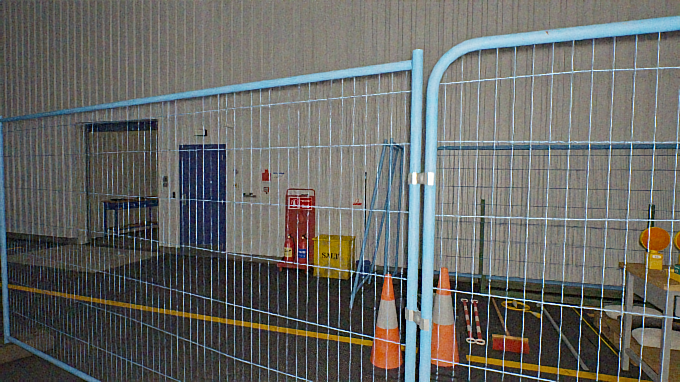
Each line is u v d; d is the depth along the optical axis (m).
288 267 5.719
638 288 2.733
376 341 2.886
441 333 2.715
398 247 5.206
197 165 6.568
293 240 5.824
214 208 6.499
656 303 2.488
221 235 6.480
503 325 3.550
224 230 6.457
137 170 9.533
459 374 2.612
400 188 5.148
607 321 3.506
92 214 8.346
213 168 6.469
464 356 2.839
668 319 2.315
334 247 5.382
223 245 6.477
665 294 2.331
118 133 8.948
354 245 5.671
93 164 8.019
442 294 2.744
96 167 8.410
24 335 3.036
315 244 5.470
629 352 2.774
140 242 7.951
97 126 7.615
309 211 5.890
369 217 4.071
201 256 6.628
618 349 3.216
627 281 2.837
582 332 3.568
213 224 6.520
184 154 6.642
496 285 4.995
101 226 8.575
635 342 3.054
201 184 6.560
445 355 2.693
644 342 2.946
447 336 2.708
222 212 6.456
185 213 6.692
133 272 5.534
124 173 9.150
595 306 4.201
